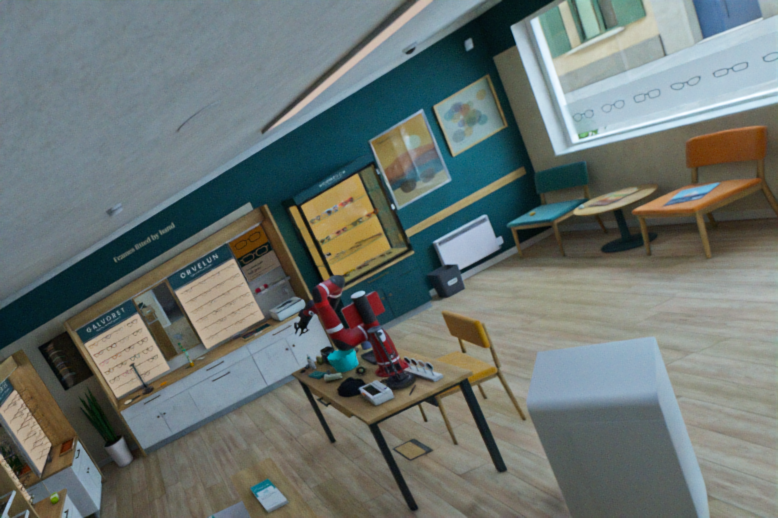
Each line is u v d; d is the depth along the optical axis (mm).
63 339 5839
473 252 5228
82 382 5969
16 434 4810
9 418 4864
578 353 2091
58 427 5577
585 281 4049
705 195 3429
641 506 1889
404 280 5096
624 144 4139
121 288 5405
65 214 2132
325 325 3081
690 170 3801
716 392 2490
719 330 2836
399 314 5190
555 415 1928
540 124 4736
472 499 2710
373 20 1925
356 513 3092
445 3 2787
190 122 1727
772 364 2461
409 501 2841
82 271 5618
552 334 3650
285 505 1930
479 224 5163
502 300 4510
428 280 5410
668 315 3171
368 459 3505
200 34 935
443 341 4423
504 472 2757
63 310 5750
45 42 629
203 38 967
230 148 3769
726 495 2039
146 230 5456
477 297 4830
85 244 4692
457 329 3164
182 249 5485
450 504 2762
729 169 3575
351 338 3040
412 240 5312
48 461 5271
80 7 597
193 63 1089
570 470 2000
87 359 5463
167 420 5613
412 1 1908
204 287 5518
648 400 1706
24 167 1104
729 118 3425
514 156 5039
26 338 5867
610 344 2034
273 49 1409
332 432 4069
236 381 5441
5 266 2682
